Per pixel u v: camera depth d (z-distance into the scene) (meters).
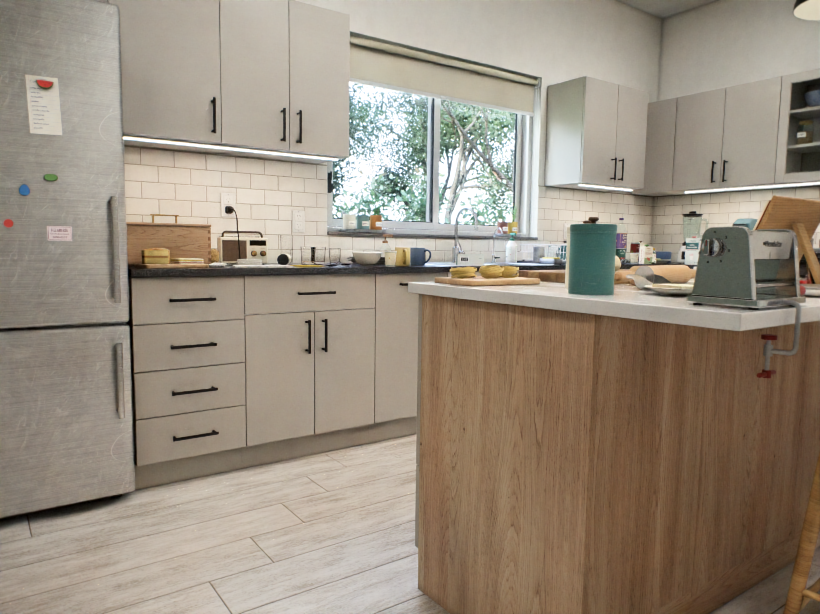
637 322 1.339
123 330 2.308
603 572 1.350
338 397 2.952
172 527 2.191
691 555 1.559
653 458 1.422
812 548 1.300
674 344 1.429
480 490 1.568
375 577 1.878
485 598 1.572
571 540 1.332
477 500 1.579
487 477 1.544
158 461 2.495
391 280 3.066
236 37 2.777
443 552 1.708
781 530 1.847
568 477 1.330
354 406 3.008
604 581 1.355
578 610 1.325
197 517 2.273
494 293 1.463
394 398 3.141
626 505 1.377
